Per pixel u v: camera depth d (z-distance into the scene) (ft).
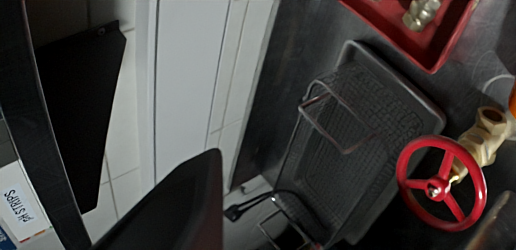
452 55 1.377
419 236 1.850
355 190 2.039
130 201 2.098
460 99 1.418
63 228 0.646
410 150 1.152
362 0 1.587
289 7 1.690
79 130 0.969
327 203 2.275
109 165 1.754
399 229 1.951
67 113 0.993
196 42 1.395
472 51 1.300
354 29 1.719
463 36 1.307
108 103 1.042
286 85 2.175
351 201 2.157
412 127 1.500
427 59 1.416
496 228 1.160
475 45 1.280
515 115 1.028
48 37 1.091
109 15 1.199
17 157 0.693
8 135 0.716
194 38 1.373
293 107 2.284
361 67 1.685
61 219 0.624
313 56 1.996
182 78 1.487
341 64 1.674
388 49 1.615
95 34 1.189
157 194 0.306
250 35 1.756
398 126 1.708
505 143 1.310
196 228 0.226
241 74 1.930
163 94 1.481
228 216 2.892
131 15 1.260
